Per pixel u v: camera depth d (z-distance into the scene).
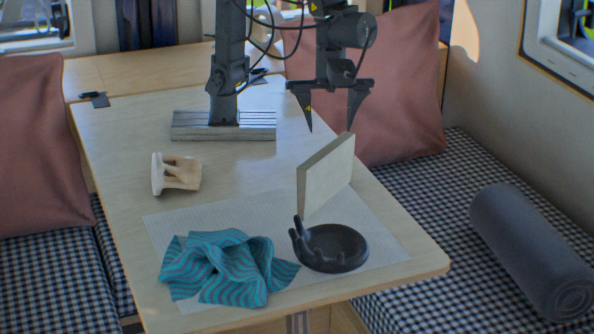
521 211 1.764
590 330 1.626
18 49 2.155
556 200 2.049
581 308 1.627
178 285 1.329
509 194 1.824
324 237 1.449
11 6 2.305
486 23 2.214
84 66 2.102
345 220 1.509
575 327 1.655
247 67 1.718
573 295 1.608
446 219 1.965
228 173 1.648
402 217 1.523
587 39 2.030
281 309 1.287
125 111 1.881
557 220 1.971
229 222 1.494
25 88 1.801
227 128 1.755
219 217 1.508
